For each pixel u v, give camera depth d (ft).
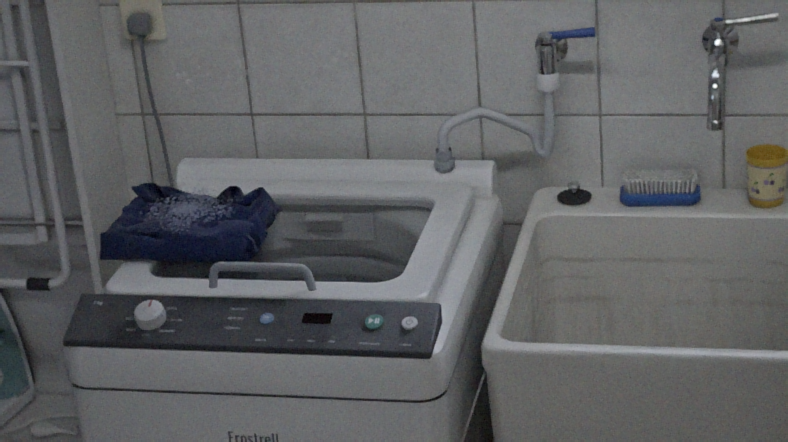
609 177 9.366
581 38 9.065
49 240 9.897
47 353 10.626
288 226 9.196
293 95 9.561
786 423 7.658
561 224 9.166
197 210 8.725
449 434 7.834
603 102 9.190
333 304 7.861
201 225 8.643
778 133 9.056
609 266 9.210
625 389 7.753
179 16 9.505
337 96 9.507
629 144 9.260
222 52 9.542
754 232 8.950
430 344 7.598
